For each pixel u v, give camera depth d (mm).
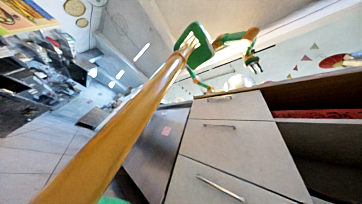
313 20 991
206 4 1584
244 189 256
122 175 756
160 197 359
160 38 2354
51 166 543
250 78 626
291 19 1256
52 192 92
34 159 548
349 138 292
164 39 2134
